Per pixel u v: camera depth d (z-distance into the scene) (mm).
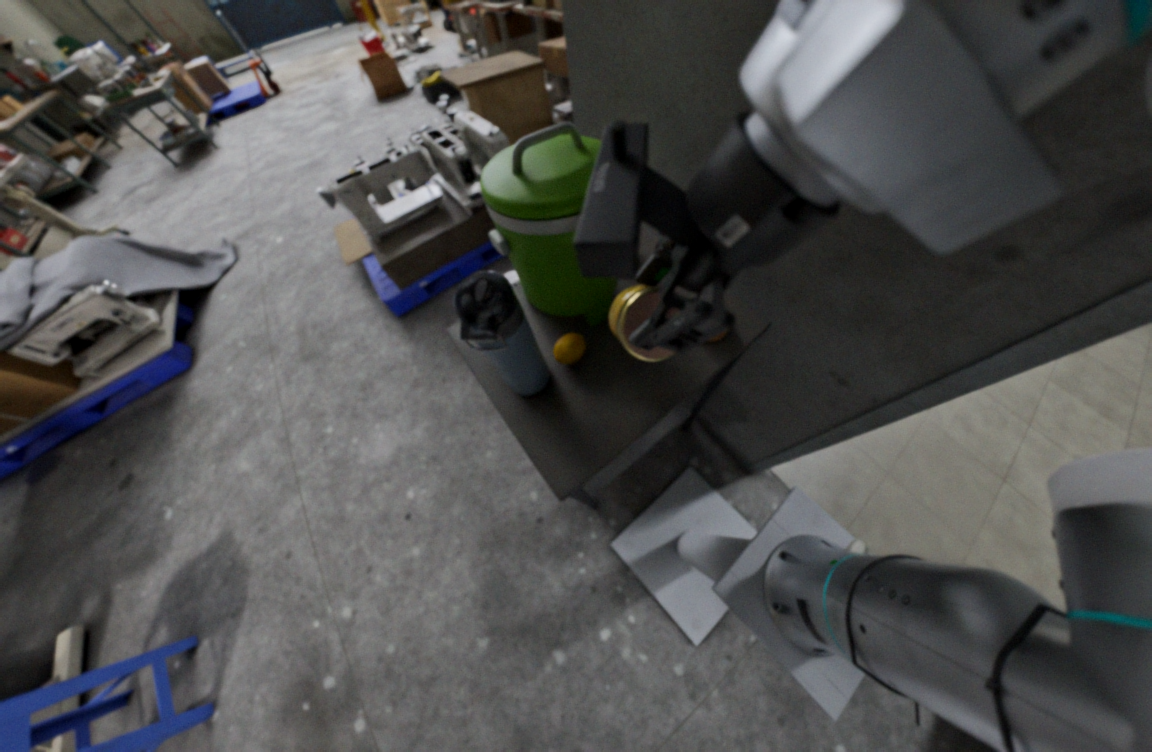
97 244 1517
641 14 477
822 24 78
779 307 639
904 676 209
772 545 437
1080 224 252
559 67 1725
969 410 1276
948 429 1241
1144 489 124
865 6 64
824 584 317
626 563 1077
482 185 402
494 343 386
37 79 3498
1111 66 194
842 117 76
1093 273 260
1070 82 72
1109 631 118
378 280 1670
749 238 151
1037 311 311
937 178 84
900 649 211
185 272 1870
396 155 1408
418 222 1608
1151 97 83
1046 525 1025
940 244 104
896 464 1186
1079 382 1305
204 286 1926
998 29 63
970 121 70
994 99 65
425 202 1558
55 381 1304
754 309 703
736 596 408
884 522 1085
